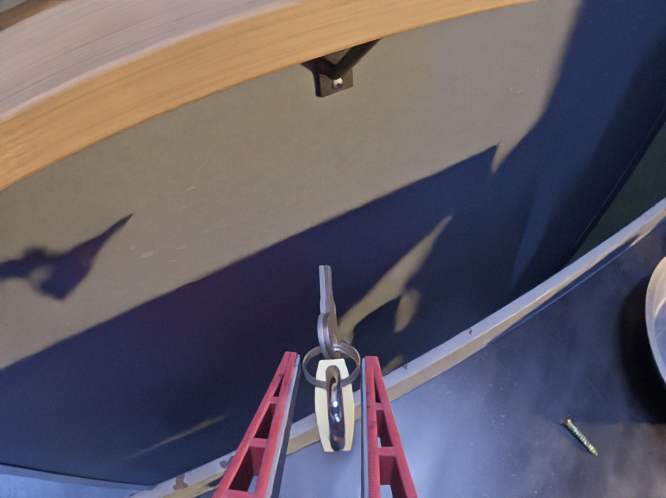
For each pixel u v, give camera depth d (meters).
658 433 0.191
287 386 0.108
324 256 0.393
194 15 0.085
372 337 0.656
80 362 0.335
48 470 0.494
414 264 0.510
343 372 0.126
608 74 0.385
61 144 0.082
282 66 0.096
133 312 0.319
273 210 0.308
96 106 0.081
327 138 0.277
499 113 0.348
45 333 0.284
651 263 0.258
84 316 0.293
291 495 0.200
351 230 0.380
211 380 0.494
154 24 0.085
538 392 0.218
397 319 0.645
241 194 0.279
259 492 0.075
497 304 0.933
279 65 0.095
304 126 0.259
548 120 0.398
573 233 0.806
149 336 0.356
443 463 0.202
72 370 0.338
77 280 0.262
